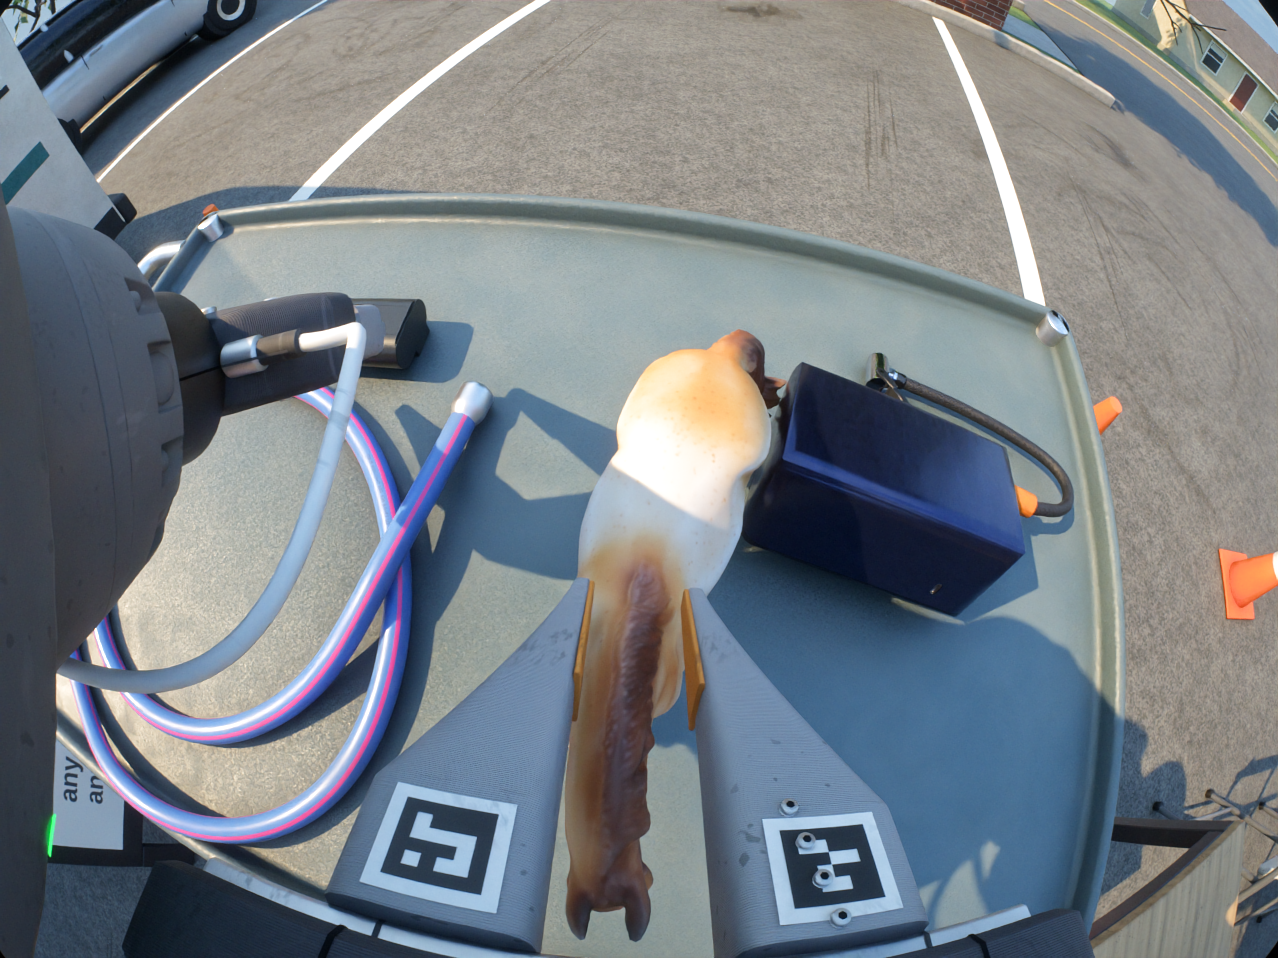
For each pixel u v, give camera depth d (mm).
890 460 220
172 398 92
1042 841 208
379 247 367
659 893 210
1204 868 198
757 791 71
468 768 70
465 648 256
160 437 83
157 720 212
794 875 56
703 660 106
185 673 83
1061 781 222
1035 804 218
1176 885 200
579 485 292
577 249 362
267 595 96
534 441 302
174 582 260
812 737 84
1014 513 211
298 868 202
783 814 66
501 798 65
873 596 270
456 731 77
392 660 239
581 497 289
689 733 243
